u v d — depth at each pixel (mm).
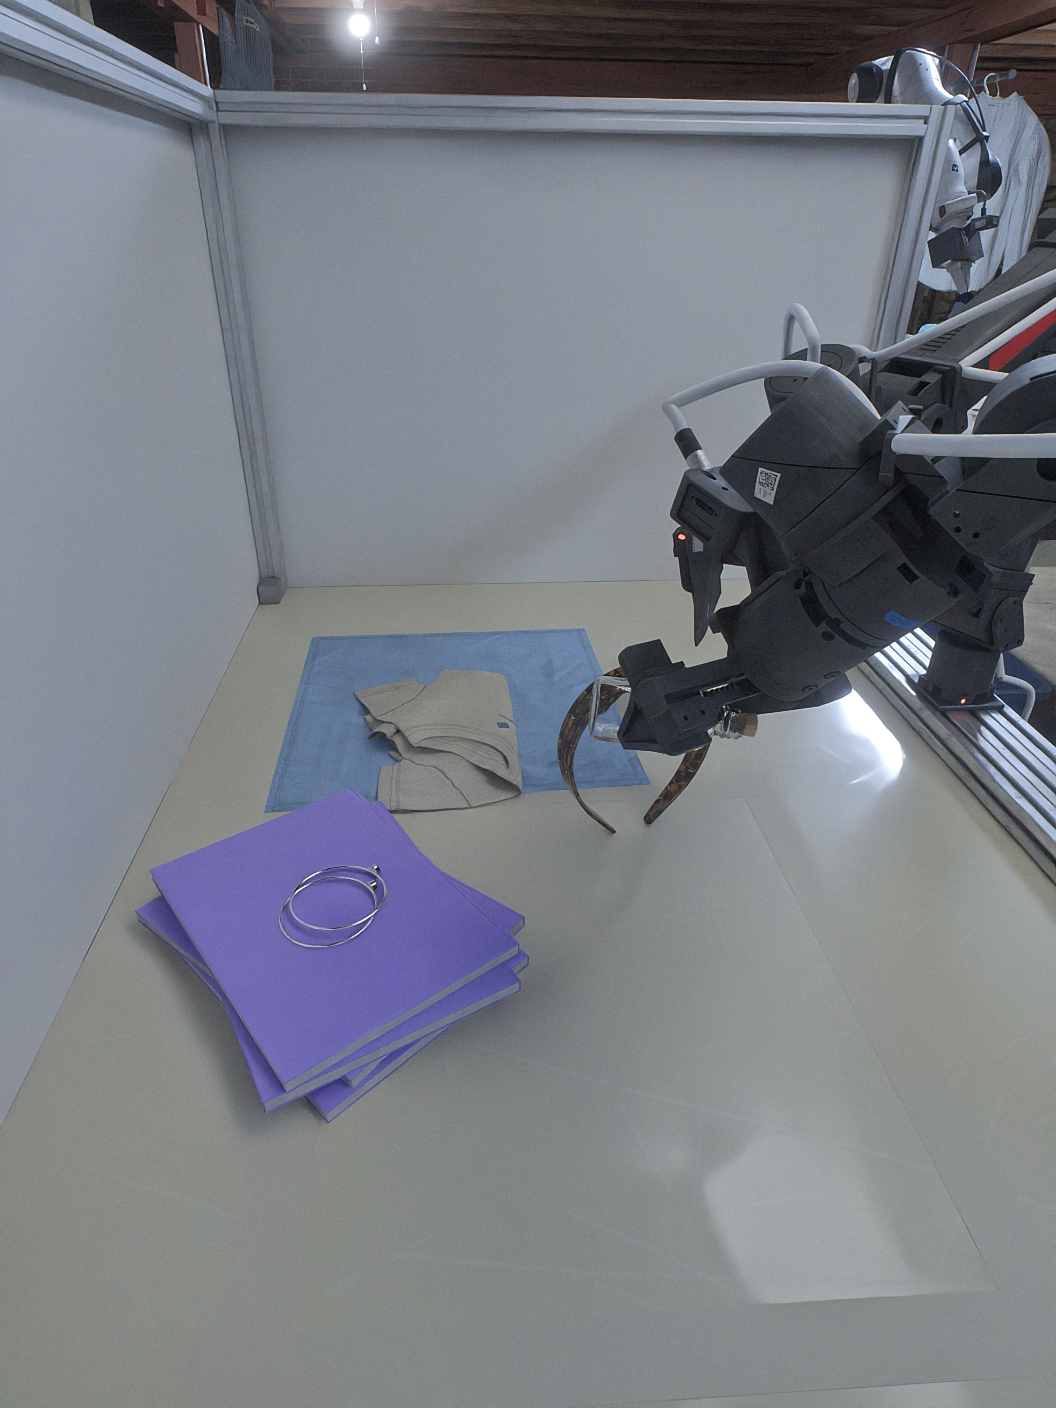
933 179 975
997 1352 394
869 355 583
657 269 1027
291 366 1051
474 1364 387
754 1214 448
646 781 790
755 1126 491
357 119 905
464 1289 415
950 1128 491
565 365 1074
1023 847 710
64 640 580
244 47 2044
